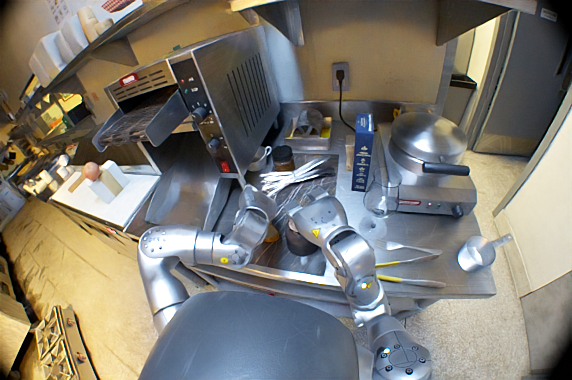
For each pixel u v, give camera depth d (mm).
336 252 255
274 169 745
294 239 457
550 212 661
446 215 476
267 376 54
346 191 612
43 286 1547
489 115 1423
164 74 394
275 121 897
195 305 89
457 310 914
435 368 740
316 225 308
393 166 524
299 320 78
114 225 728
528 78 1009
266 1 314
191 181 718
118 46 811
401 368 157
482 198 1382
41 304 1371
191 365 56
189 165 744
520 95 1146
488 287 318
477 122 1558
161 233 311
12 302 1063
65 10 683
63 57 717
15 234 2532
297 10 629
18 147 3224
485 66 1215
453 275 368
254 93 624
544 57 809
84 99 1207
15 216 3136
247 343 65
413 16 523
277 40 741
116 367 978
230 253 320
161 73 393
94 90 1167
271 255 513
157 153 678
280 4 513
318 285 453
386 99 800
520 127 1341
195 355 60
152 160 661
